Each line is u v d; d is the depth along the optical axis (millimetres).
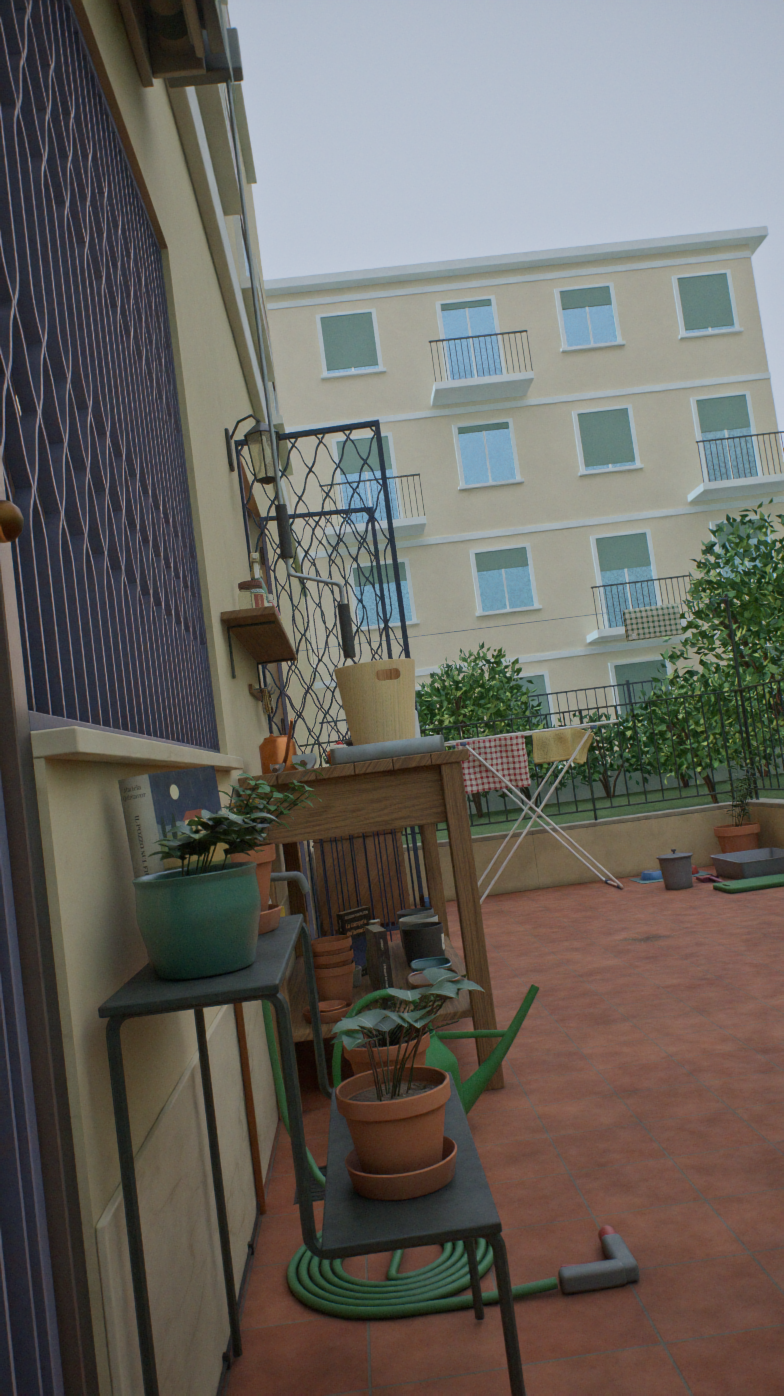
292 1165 2200
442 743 2658
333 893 5359
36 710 1113
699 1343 1367
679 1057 2596
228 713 2655
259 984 1016
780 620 12506
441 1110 1122
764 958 3576
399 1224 1027
